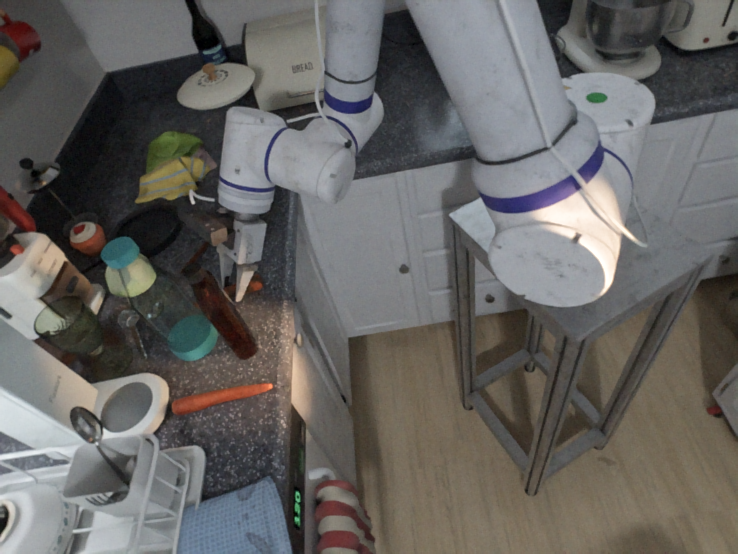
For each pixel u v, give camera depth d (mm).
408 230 1423
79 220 1207
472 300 1201
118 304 1021
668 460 1483
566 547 1382
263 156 791
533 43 477
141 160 1377
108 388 858
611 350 1745
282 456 754
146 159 1376
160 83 1600
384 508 1529
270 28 1404
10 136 1133
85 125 1393
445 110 1286
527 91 495
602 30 1163
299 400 982
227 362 880
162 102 1588
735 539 1329
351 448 1478
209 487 736
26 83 1214
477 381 1604
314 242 1399
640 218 744
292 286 987
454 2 445
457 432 1646
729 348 1678
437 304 1683
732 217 1472
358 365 1878
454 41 472
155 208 1190
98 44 1509
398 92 1384
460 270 1091
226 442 779
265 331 911
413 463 1604
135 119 1543
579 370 884
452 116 1263
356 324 1743
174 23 1482
